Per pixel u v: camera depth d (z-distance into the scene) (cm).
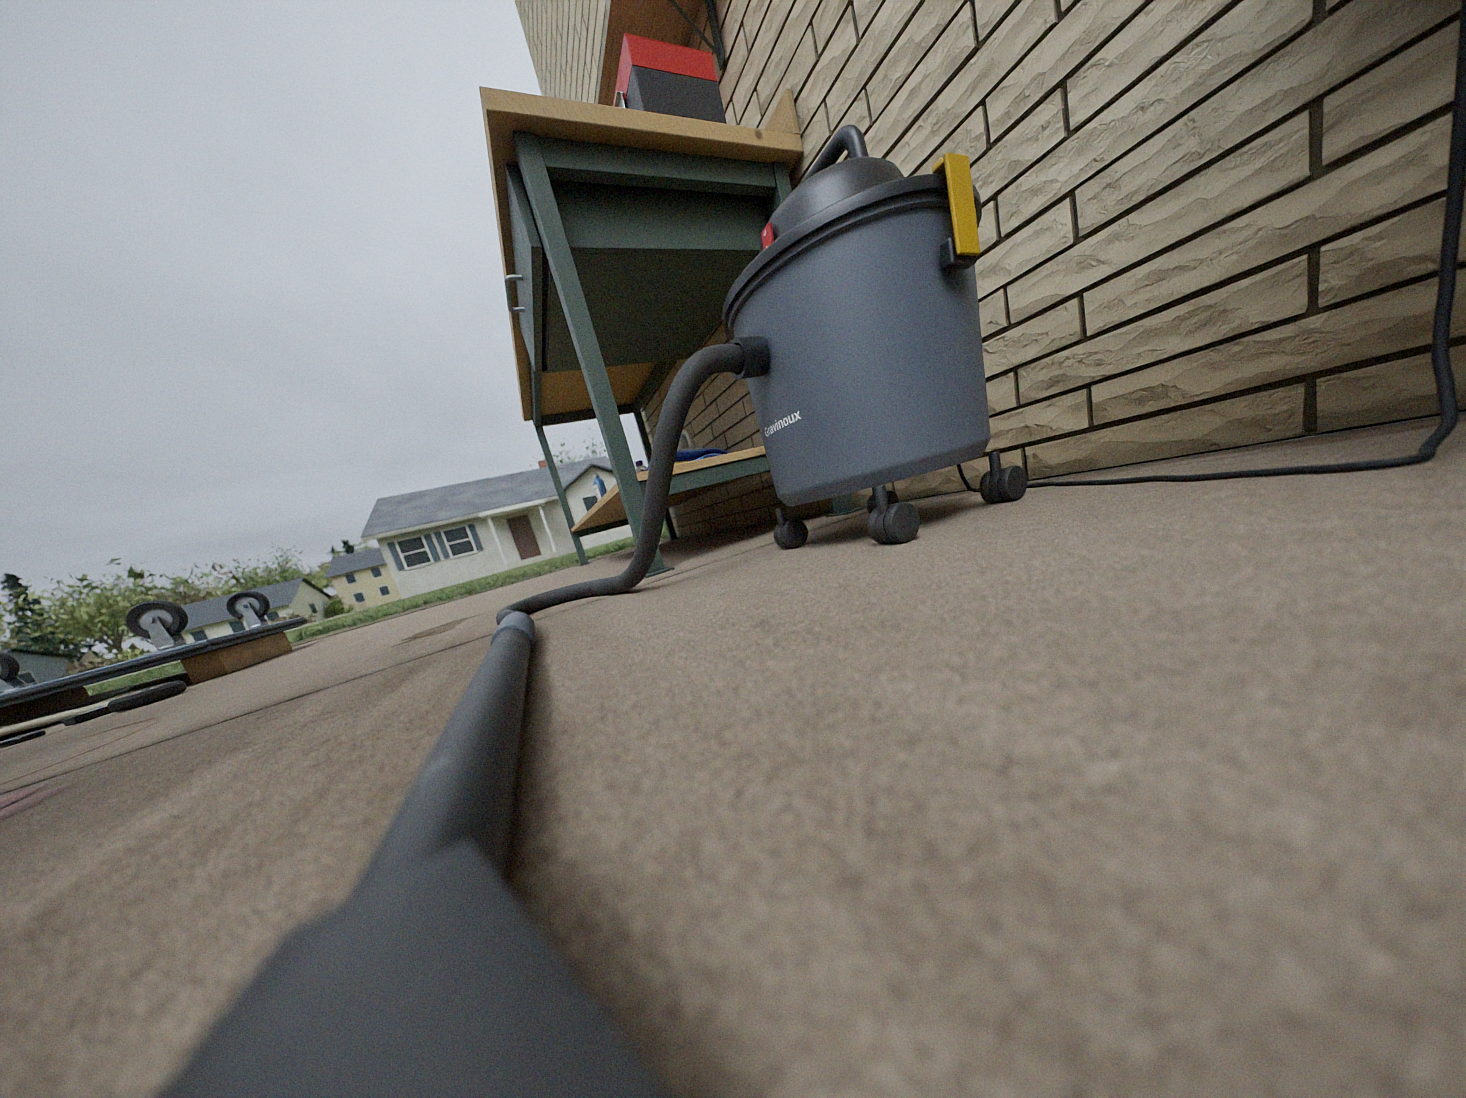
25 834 30.0
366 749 28.5
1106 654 16.3
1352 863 7.7
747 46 99.3
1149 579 22.0
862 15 74.5
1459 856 7.4
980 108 64.0
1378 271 40.9
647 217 88.2
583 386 194.8
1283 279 45.7
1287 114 42.7
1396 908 7.0
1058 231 60.6
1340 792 9.0
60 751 65.9
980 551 36.6
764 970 8.6
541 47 209.6
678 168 85.2
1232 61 44.2
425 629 105.2
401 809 12.2
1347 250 42.0
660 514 56.1
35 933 17.1
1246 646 14.6
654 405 227.8
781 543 71.0
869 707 17.1
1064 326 63.4
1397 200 39.0
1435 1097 5.2
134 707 103.5
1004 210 65.4
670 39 112.8
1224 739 11.1
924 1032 7.0
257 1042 6.7
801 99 90.6
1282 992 6.4
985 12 60.1
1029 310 66.5
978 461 81.4
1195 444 55.3
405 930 7.9
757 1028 7.7
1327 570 18.1
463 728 17.0
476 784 13.0
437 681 43.3
